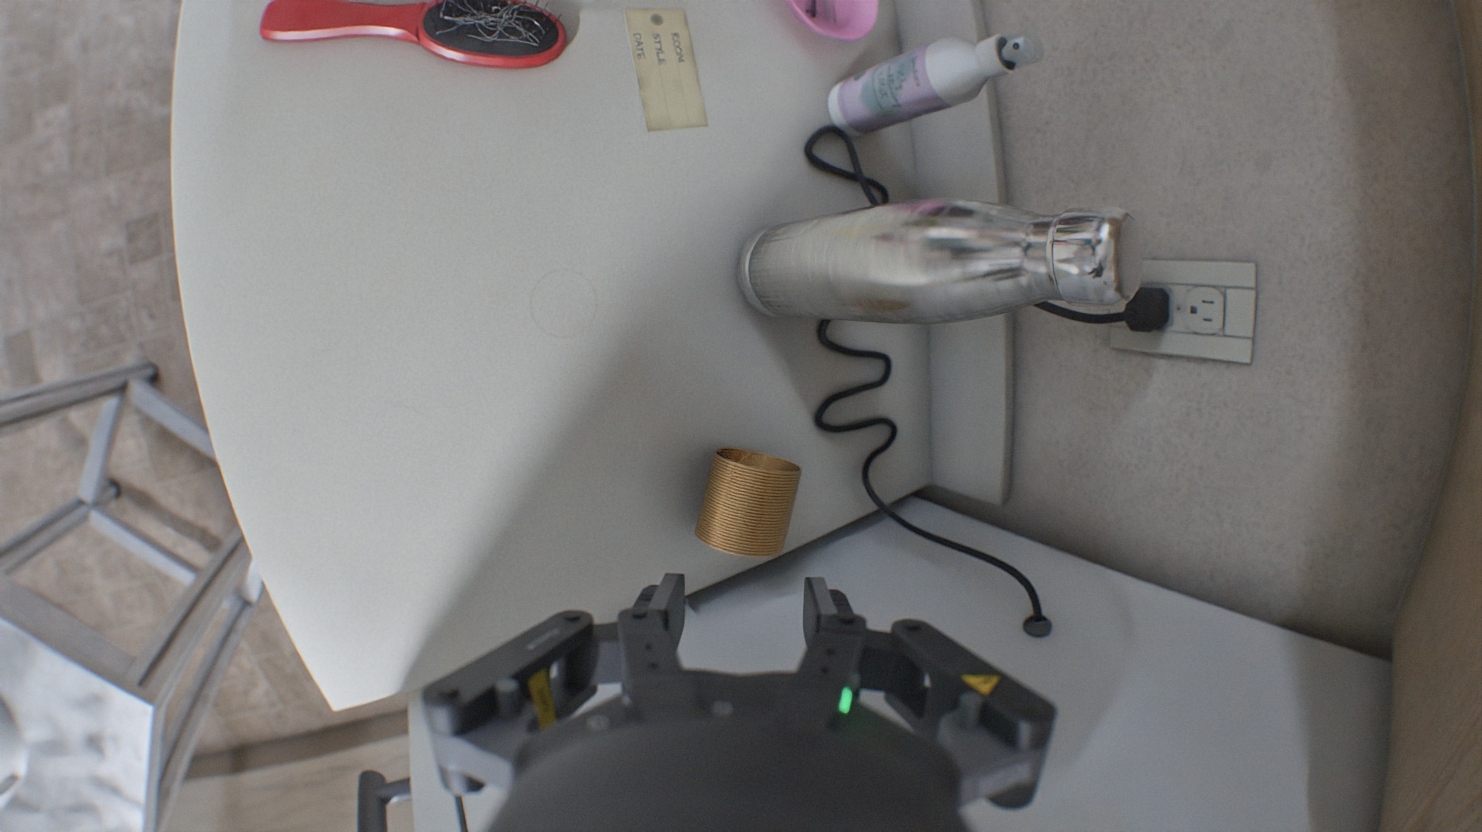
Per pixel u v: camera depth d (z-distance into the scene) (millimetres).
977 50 286
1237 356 275
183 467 670
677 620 163
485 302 286
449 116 255
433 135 252
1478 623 75
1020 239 197
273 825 551
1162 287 313
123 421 576
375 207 241
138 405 529
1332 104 178
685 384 369
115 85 446
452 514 289
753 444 408
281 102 196
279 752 742
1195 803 157
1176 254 303
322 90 209
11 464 383
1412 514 171
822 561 458
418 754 247
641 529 364
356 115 224
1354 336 202
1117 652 279
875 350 467
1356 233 188
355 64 216
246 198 196
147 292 590
